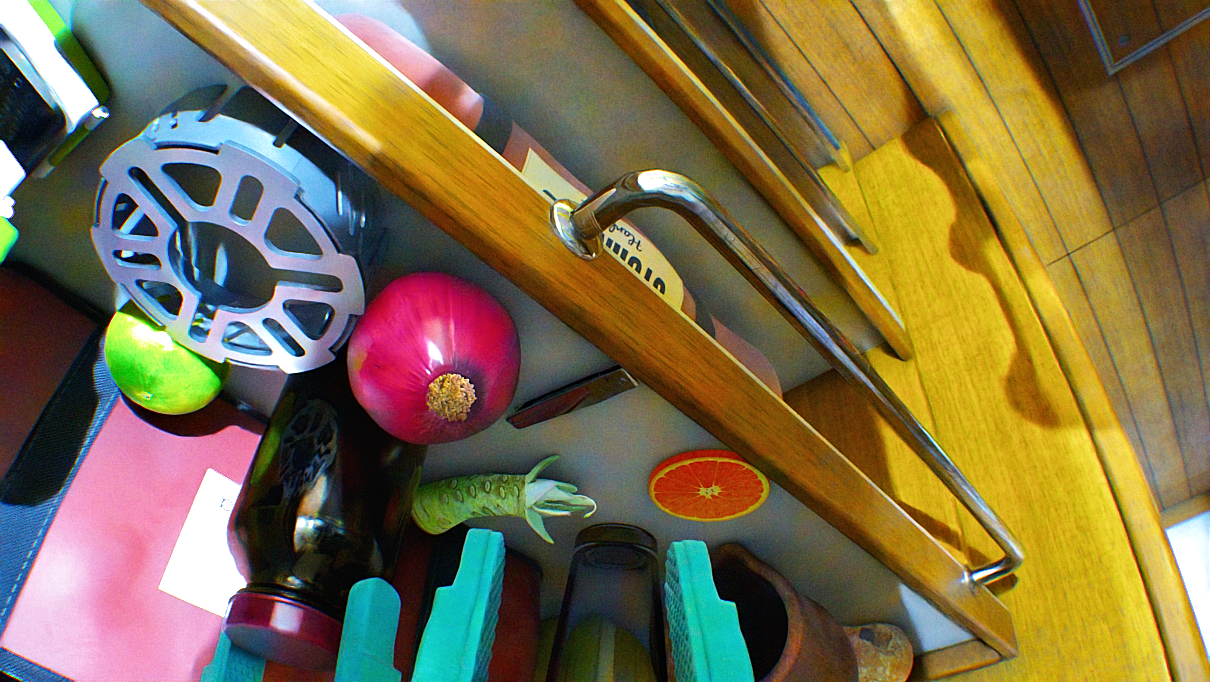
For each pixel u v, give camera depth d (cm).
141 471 32.8
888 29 105.0
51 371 30.8
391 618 27.8
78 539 28.3
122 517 30.7
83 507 29.3
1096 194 123.5
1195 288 138.1
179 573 31.6
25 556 26.0
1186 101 105.0
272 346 29.7
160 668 28.9
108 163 22.4
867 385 36.5
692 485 42.8
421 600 42.9
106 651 27.1
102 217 24.3
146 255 28.8
